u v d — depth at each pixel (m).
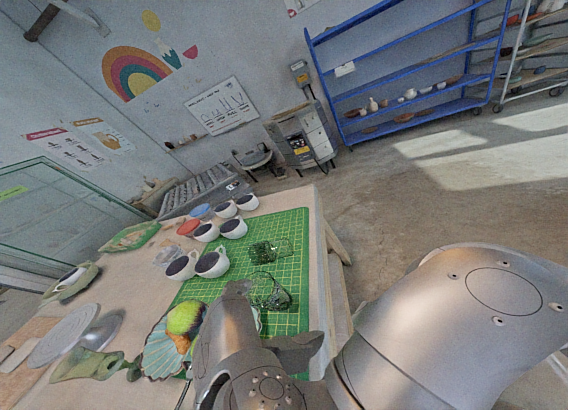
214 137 3.319
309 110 2.014
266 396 0.098
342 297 0.924
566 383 0.627
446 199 1.436
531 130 1.707
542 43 1.867
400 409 0.083
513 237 1.047
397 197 1.657
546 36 1.795
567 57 2.142
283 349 0.163
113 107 3.017
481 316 0.089
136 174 2.968
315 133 2.183
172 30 2.239
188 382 0.336
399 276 1.107
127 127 3.109
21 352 0.633
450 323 0.091
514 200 1.222
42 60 2.410
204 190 1.721
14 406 0.488
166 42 2.332
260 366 0.119
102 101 2.897
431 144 2.154
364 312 0.118
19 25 2.320
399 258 1.196
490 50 2.149
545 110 1.869
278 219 0.729
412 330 0.095
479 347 0.085
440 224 1.283
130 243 0.984
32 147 2.059
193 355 0.175
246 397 0.098
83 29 2.299
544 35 1.871
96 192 2.000
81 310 0.571
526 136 1.668
